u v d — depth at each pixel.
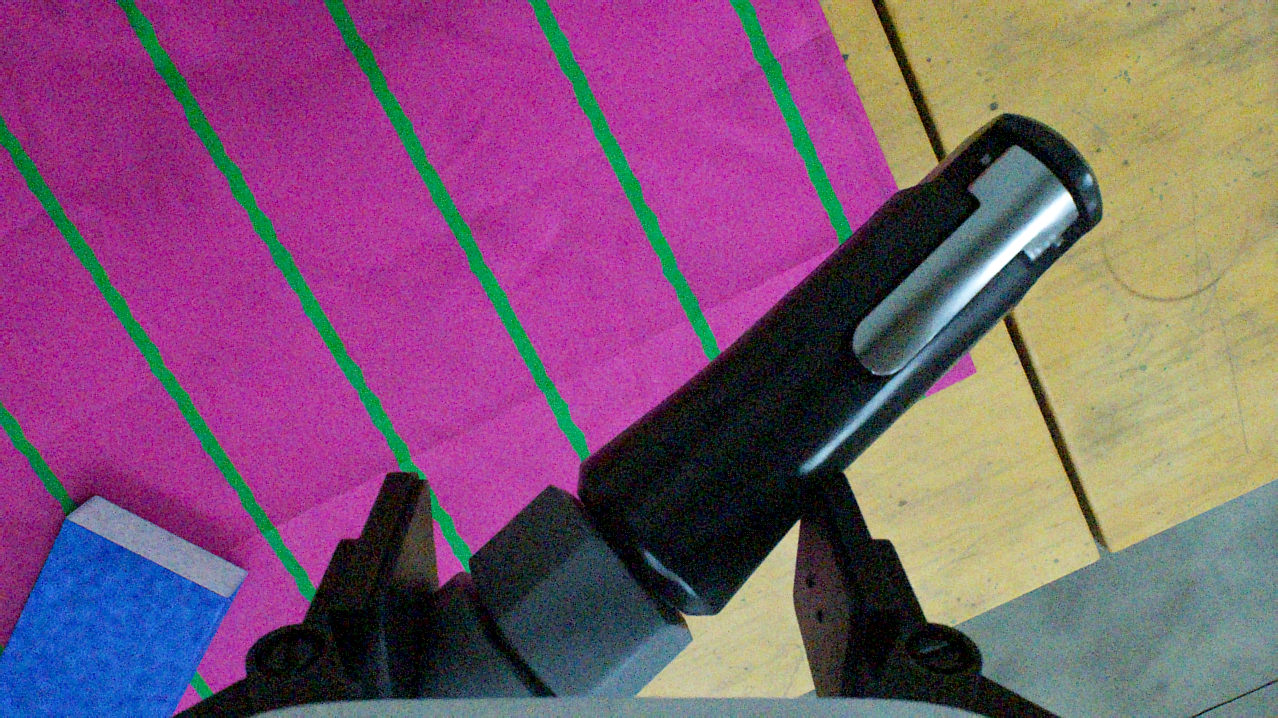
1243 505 1.427
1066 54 0.382
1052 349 0.414
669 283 0.401
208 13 0.368
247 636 0.438
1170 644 1.485
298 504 0.421
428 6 0.369
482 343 0.405
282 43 0.372
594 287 0.400
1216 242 0.404
